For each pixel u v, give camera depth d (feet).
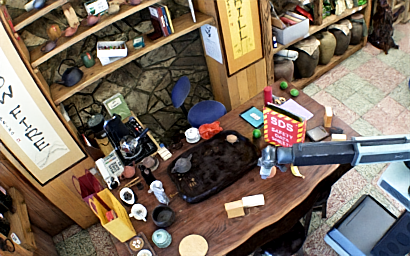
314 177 5.318
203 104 8.666
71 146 6.263
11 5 4.454
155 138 9.205
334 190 7.624
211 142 6.210
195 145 6.186
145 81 7.686
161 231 4.908
